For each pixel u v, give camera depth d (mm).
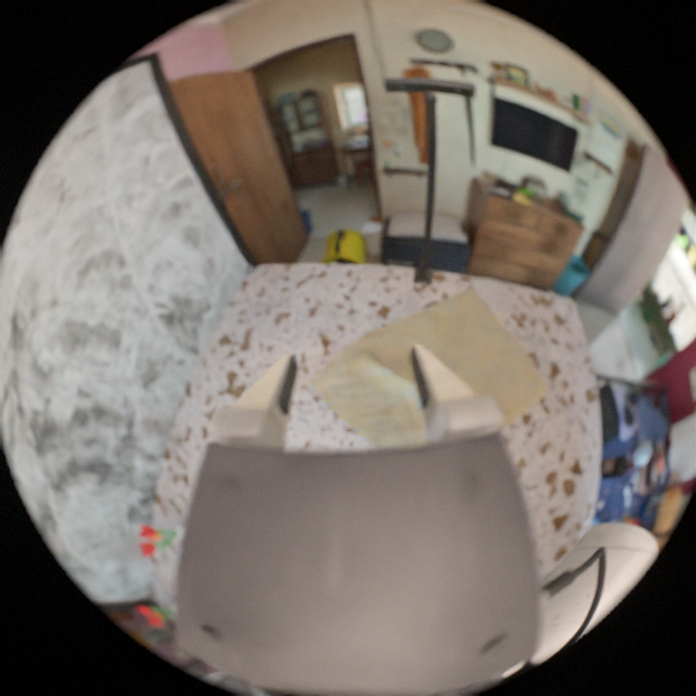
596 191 657
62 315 149
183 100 336
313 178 3142
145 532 197
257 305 691
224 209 556
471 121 760
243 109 755
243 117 802
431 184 371
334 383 510
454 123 847
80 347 210
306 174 3078
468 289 593
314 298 660
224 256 651
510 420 396
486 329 518
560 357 436
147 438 407
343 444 438
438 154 1114
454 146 1013
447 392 72
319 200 2904
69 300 164
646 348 889
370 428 446
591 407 344
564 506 251
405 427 436
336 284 676
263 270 790
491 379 452
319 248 2158
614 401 506
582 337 444
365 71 608
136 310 370
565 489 273
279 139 2629
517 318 519
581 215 746
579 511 223
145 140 183
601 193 632
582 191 726
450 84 151
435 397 71
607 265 894
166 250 421
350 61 1188
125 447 324
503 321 522
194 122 511
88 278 207
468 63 353
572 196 859
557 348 450
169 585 200
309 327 606
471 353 493
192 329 578
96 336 256
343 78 1505
